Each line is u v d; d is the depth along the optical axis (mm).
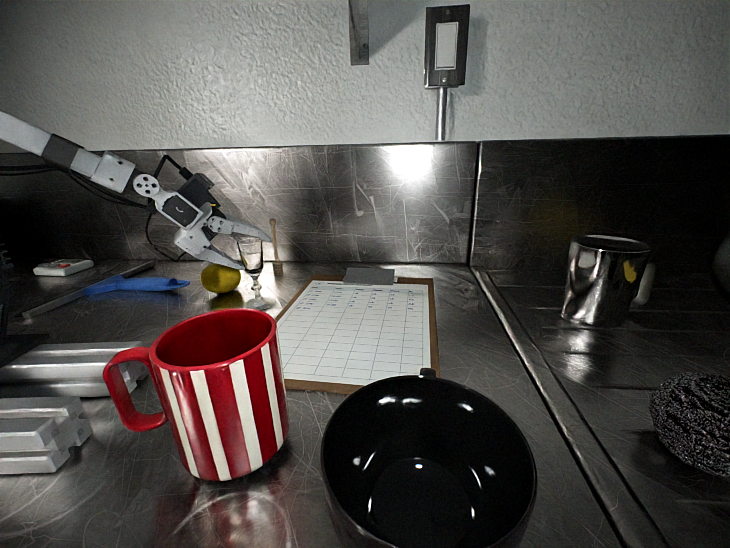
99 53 668
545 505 222
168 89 678
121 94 691
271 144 696
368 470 226
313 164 651
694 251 634
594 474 244
